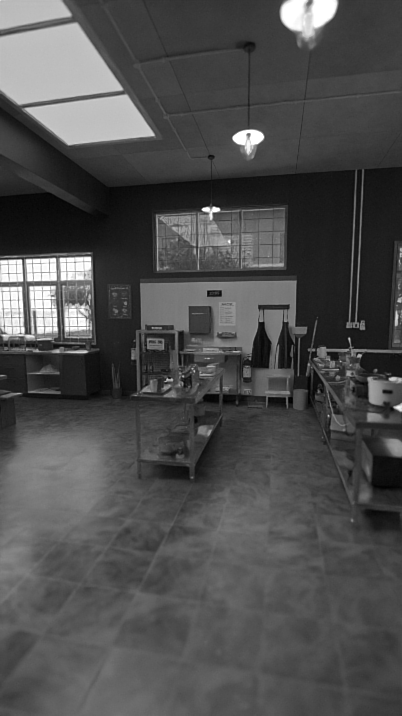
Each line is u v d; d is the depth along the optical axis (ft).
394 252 18.647
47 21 8.937
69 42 9.699
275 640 5.608
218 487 10.669
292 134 14.985
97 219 21.631
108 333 22.430
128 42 9.823
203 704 4.665
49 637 5.654
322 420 15.094
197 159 17.445
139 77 11.318
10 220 22.731
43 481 11.044
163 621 5.970
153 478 11.263
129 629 5.813
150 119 13.644
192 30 9.409
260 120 13.896
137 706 4.639
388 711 4.553
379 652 5.382
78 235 21.990
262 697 4.750
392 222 18.624
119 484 10.861
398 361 19.429
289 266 19.881
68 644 5.534
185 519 8.995
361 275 19.237
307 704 4.656
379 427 8.076
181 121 13.967
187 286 21.104
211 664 5.218
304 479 11.167
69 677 5.016
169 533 8.415
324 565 7.310
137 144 15.865
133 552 7.734
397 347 19.349
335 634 5.705
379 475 9.111
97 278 22.108
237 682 4.953
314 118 13.734
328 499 9.945
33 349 23.124
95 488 10.607
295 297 20.027
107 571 7.152
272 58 10.466
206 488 10.609
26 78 11.186
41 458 12.821
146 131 14.584
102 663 5.229
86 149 16.311
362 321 19.433
